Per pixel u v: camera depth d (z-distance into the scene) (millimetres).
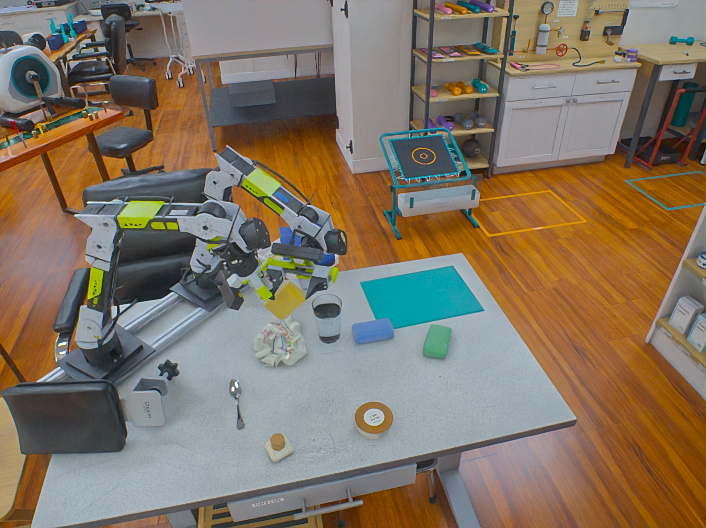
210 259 1399
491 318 1396
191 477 1021
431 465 1583
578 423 1946
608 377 2131
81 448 1052
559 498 1696
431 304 1452
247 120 4310
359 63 3401
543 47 3391
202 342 1352
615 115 3656
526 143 3635
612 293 2596
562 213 3291
